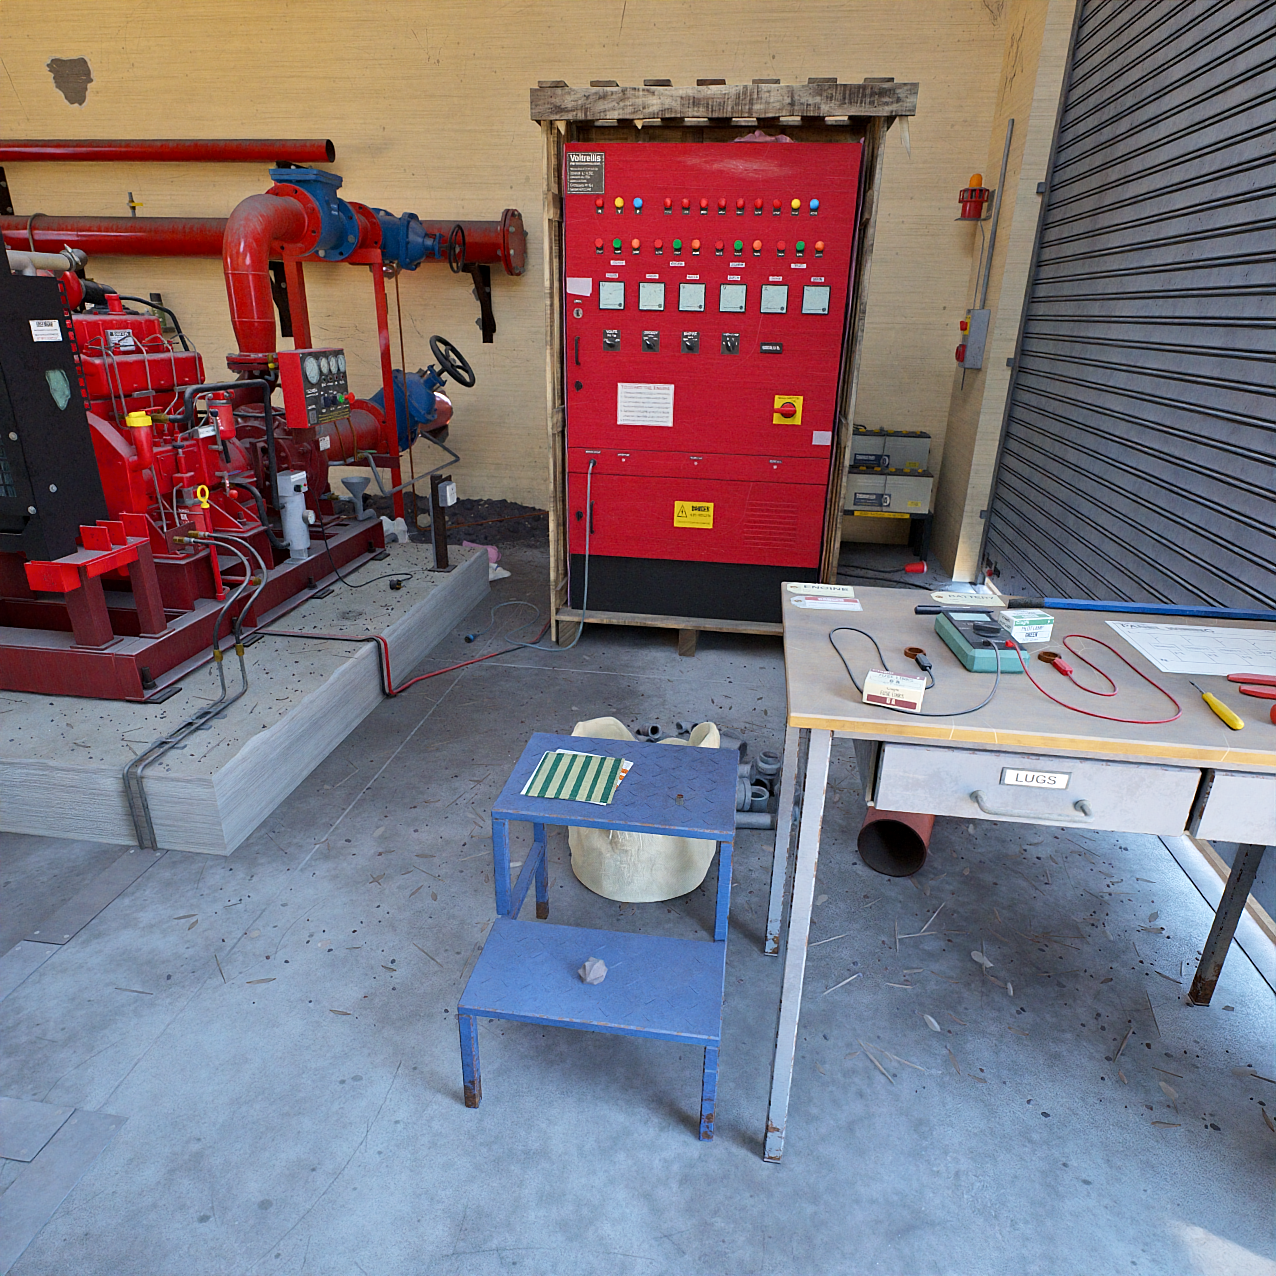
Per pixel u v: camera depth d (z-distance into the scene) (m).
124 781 2.046
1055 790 1.063
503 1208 1.303
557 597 3.373
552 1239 1.262
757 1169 1.372
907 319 4.663
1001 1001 1.720
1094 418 3.040
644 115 2.681
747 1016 1.669
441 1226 1.276
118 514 2.457
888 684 1.058
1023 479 3.776
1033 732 1.019
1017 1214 1.312
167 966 1.759
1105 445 2.925
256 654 2.753
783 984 1.243
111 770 2.080
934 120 4.306
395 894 1.989
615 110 2.687
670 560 3.344
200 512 2.637
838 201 2.776
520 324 4.959
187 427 2.794
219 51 4.646
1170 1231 1.293
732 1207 1.313
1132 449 2.717
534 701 2.977
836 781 2.514
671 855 1.932
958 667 1.201
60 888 1.983
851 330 3.146
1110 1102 1.504
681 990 1.417
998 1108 1.487
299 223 3.548
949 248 4.508
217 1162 1.362
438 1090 1.496
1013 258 3.857
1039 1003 1.717
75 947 1.805
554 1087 1.507
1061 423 3.364
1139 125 2.840
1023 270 3.869
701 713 2.918
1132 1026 1.667
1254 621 1.414
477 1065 1.437
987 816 1.089
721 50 4.322
